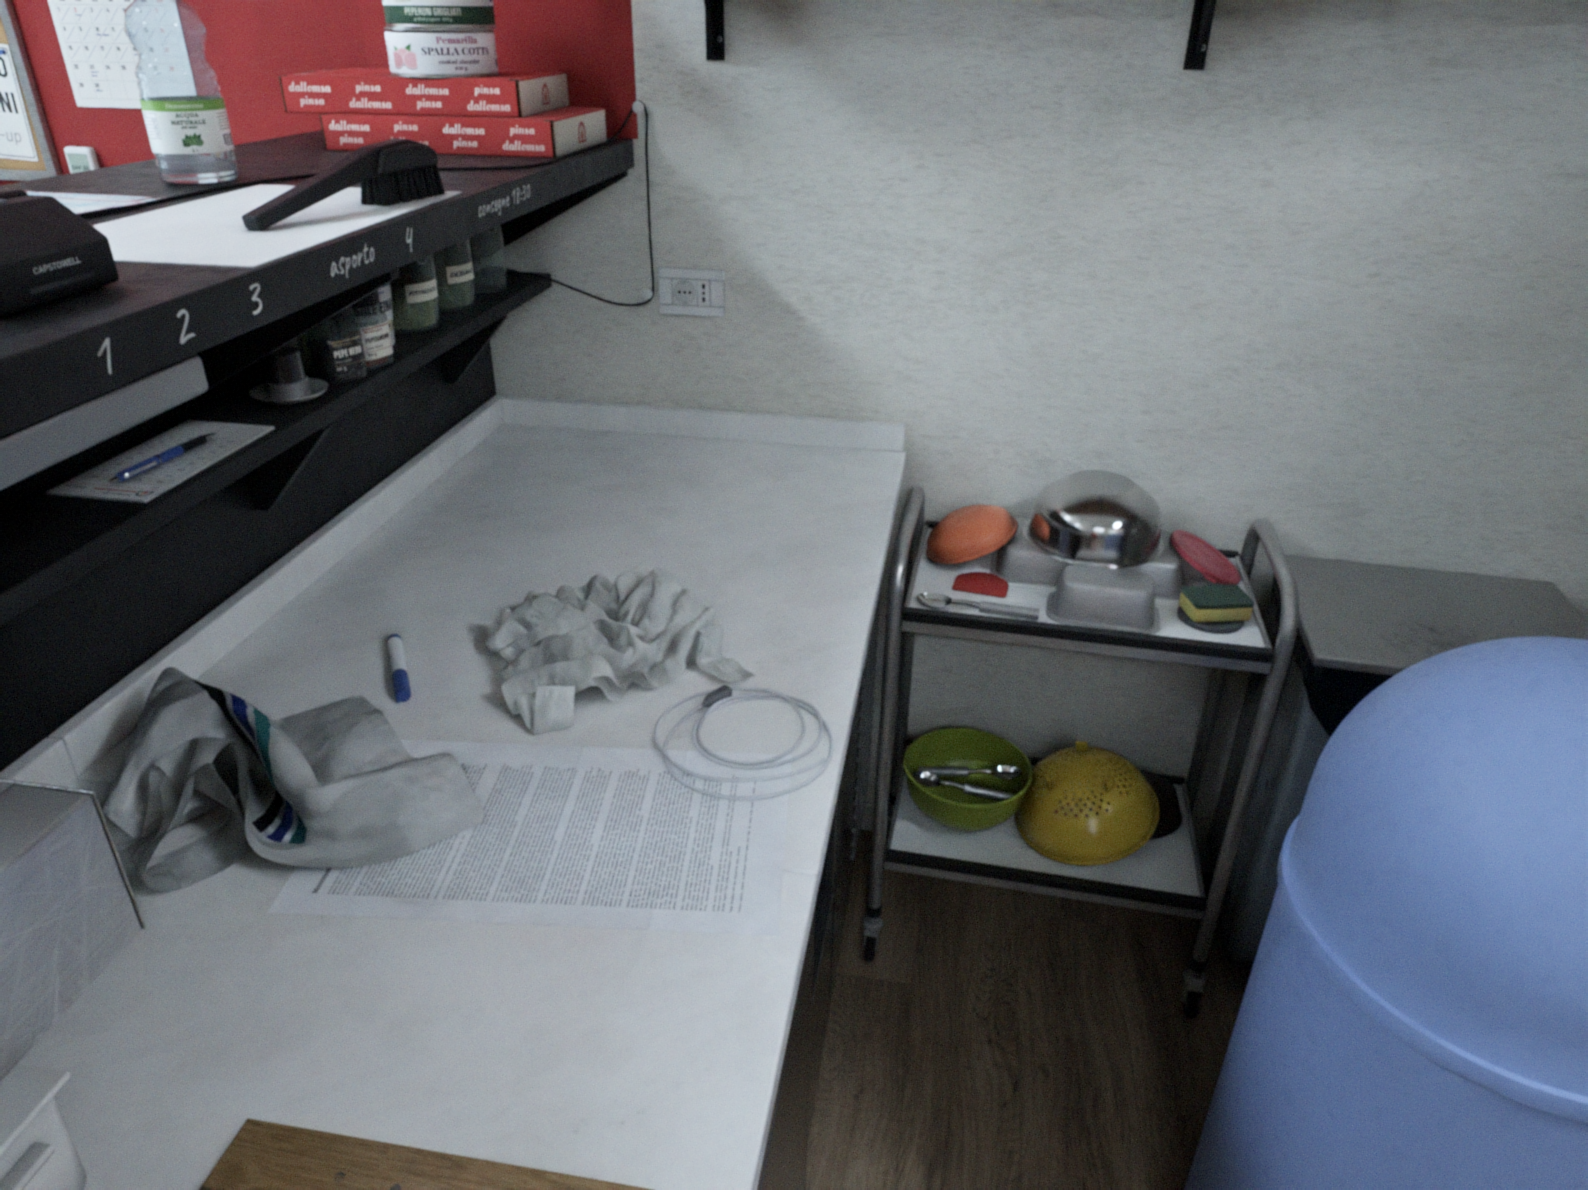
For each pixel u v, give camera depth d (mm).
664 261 1870
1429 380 1751
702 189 1802
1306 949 1138
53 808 607
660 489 1770
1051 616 1699
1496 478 1806
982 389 1882
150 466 1075
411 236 1109
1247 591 1781
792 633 1366
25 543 936
